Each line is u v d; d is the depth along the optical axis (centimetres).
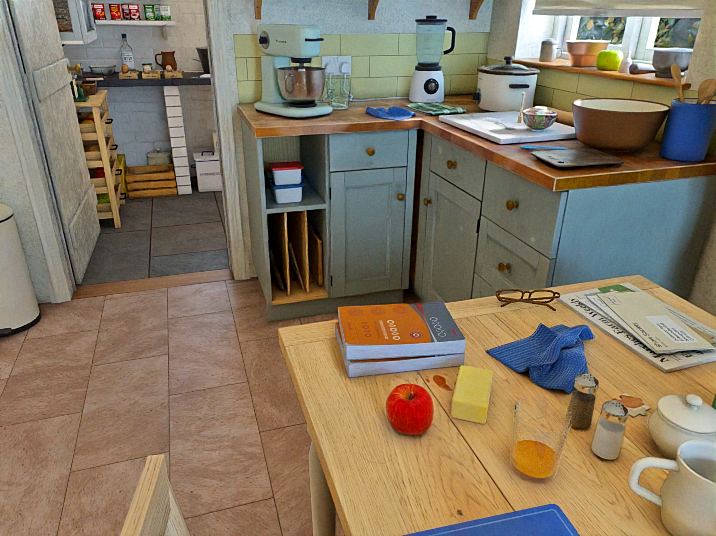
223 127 266.6
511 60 242.5
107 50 425.5
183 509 164.6
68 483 173.5
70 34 318.6
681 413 77.6
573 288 128.0
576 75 229.2
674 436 77.1
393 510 71.4
